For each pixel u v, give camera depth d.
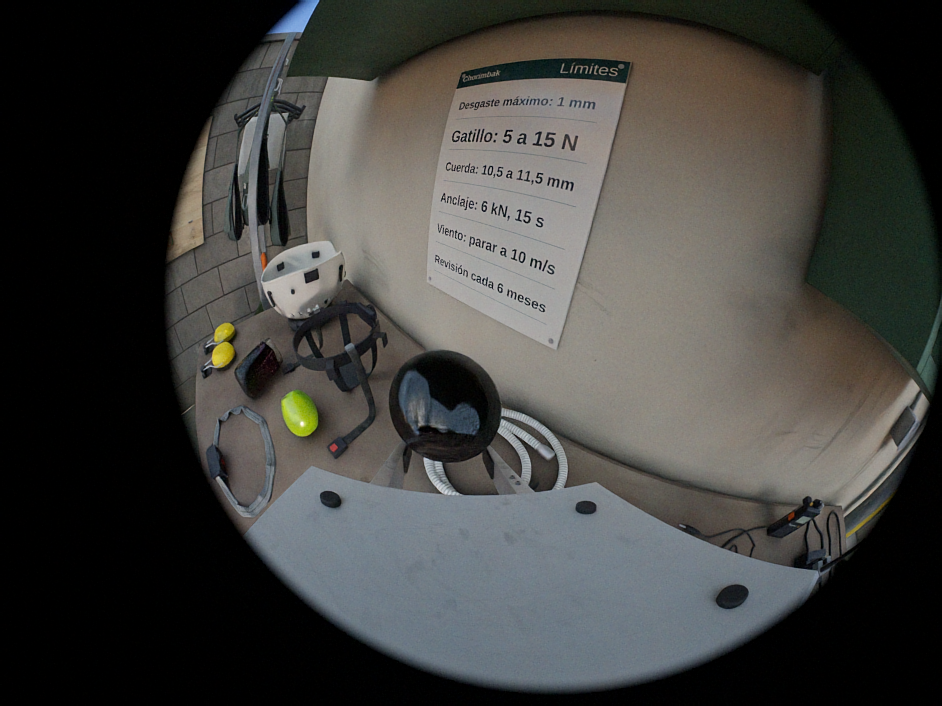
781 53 0.081
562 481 0.309
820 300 0.182
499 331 0.418
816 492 0.196
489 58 0.265
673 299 0.281
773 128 0.154
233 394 0.139
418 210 0.425
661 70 0.189
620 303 0.312
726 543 0.193
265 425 0.163
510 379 0.445
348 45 0.155
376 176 0.471
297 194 0.857
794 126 0.136
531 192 0.313
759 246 0.213
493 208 0.345
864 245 0.076
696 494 0.305
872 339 0.130
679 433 0.327
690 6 0.095
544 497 0.061
